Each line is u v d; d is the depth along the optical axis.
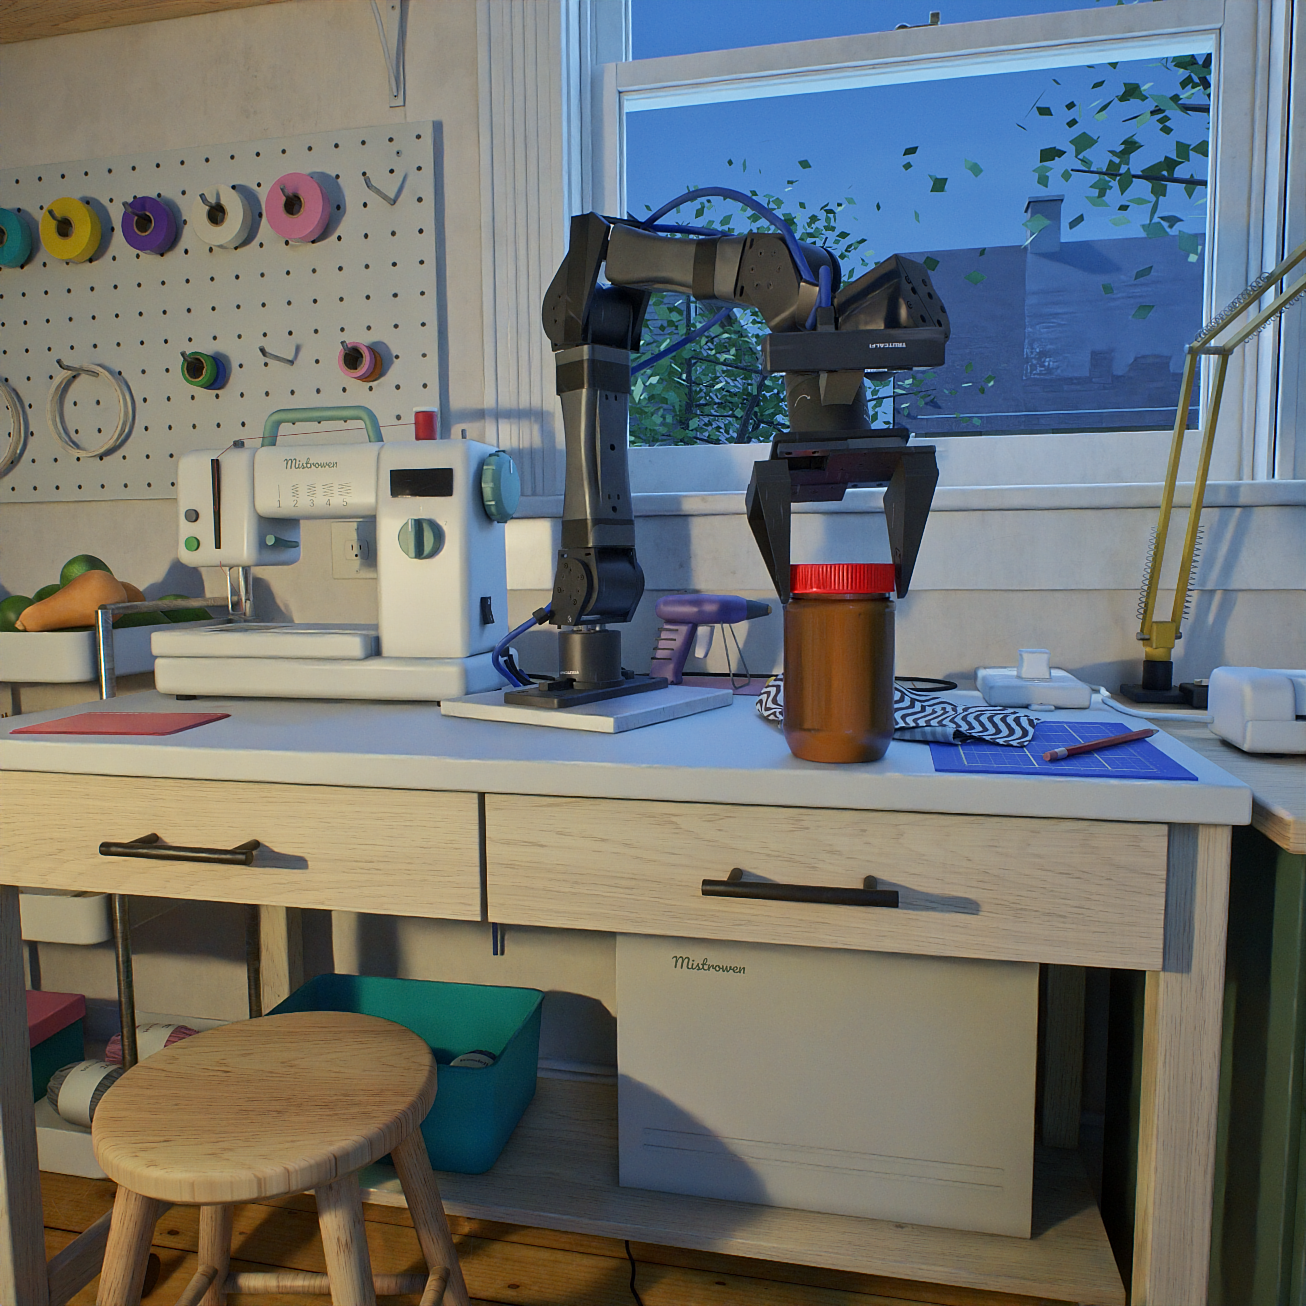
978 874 0.750
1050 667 1.199
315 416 1.169
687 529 1.373
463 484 1.090
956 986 1.082
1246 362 1.267
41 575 1.627
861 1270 1.066
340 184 1.432
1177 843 0.733
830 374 0.746
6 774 0.932
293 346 1.470
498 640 1.176
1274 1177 0.737
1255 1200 0.774
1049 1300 1.266
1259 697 0.862
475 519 1.106
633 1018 1.166
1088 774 0.726
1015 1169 1.086
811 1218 1.129
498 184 1.388
